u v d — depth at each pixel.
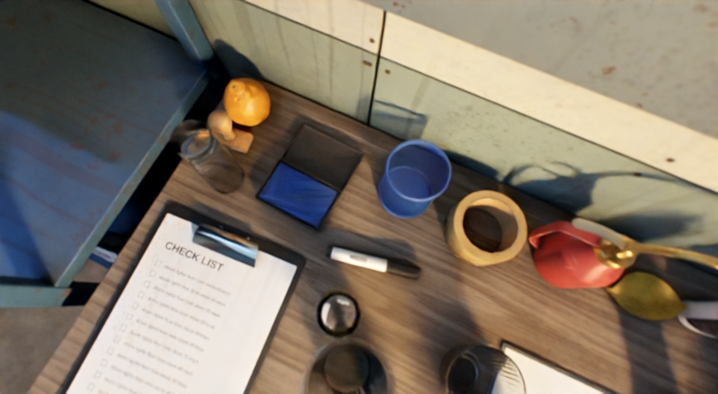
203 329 0.462
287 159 0.533
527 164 0.462
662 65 0.252
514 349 0.458
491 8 0.272
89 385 0.442
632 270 0.491
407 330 0.467
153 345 0.456
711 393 0.448
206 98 0.790
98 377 0.445
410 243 0.500
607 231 0.373
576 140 0.381
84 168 0.519
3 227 0.493
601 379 0.452
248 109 0.499
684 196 0.384
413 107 0.463
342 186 0.521
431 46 0.355
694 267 0.494
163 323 0.464
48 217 0.498
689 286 0.486
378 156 0.538
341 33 0.397
